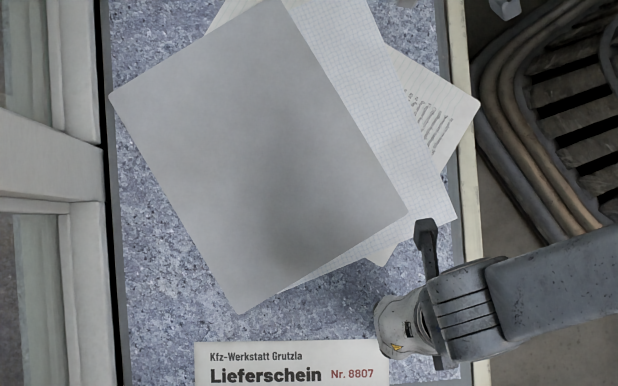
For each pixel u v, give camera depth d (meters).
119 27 1.260
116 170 1.256
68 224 1.173
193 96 1.256
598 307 0.792
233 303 1.249
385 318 1.013
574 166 1.908
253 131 1.254
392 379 1.247
